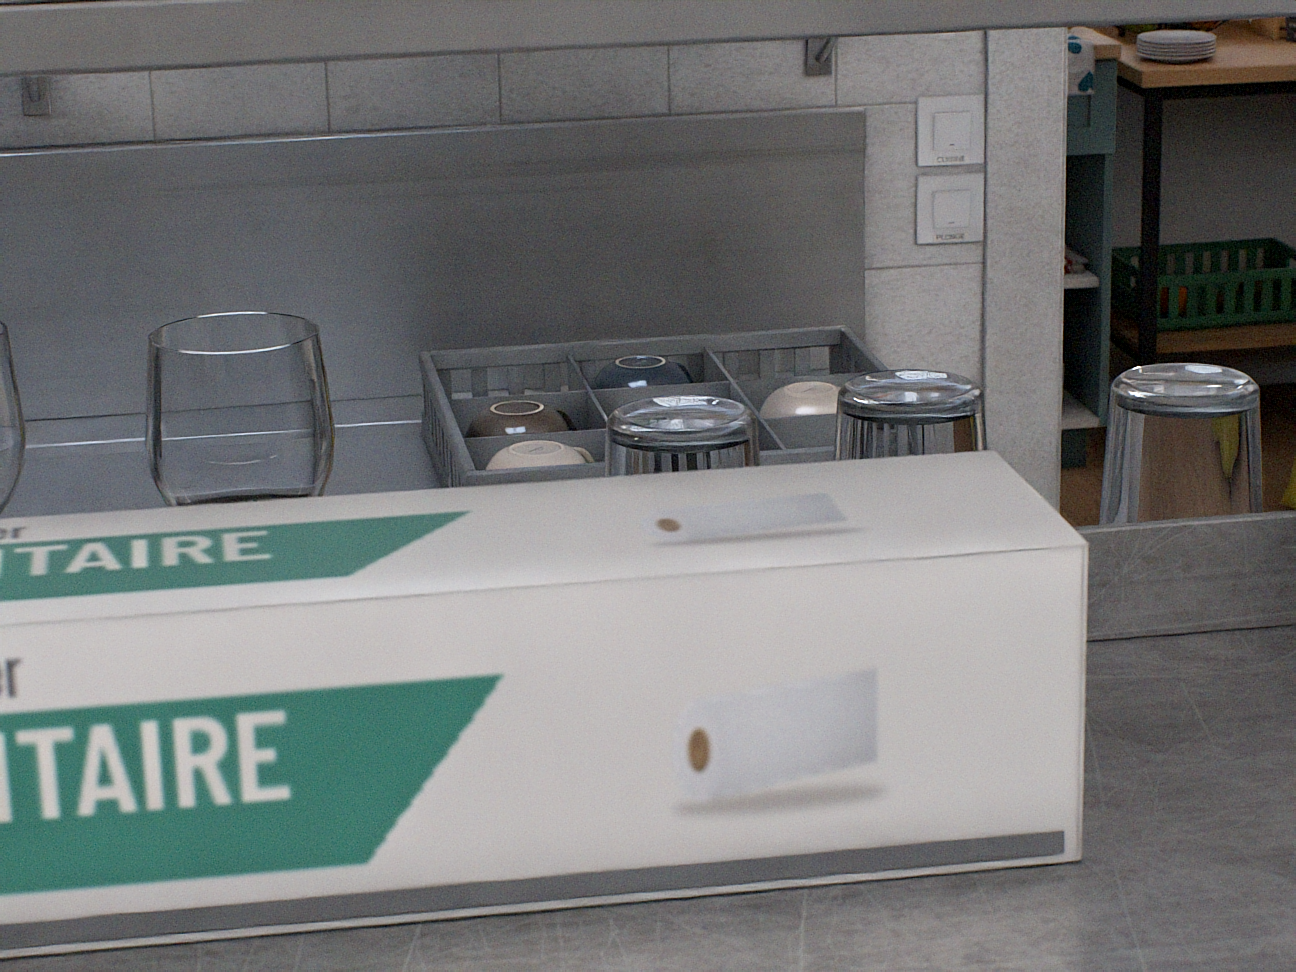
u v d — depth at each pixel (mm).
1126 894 829
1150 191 6104
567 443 3140
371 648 797
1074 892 831
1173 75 6022
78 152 3422
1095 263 6179
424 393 3419
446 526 850
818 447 3015
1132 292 6417
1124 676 991
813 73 3552
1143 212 6131
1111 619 1023
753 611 812
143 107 3443
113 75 3427
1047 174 3631
